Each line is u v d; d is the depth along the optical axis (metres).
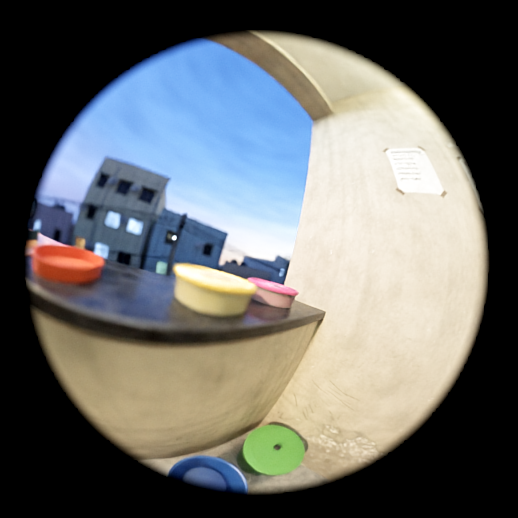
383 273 0.287
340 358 0.309
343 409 0.200
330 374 0.308
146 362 0.098
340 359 0.308
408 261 0.223
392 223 0.276
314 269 0.493
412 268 0.209
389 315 0.239
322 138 0.568
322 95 0.368
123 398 0.056
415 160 0.153
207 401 0.160
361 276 0.345
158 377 0.106
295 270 0.562
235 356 0.193
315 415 0.252
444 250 0.113
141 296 0.134
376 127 0.261
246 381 0.224
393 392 0.114
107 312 0.066
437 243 0.136
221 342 0.149
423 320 0.142
